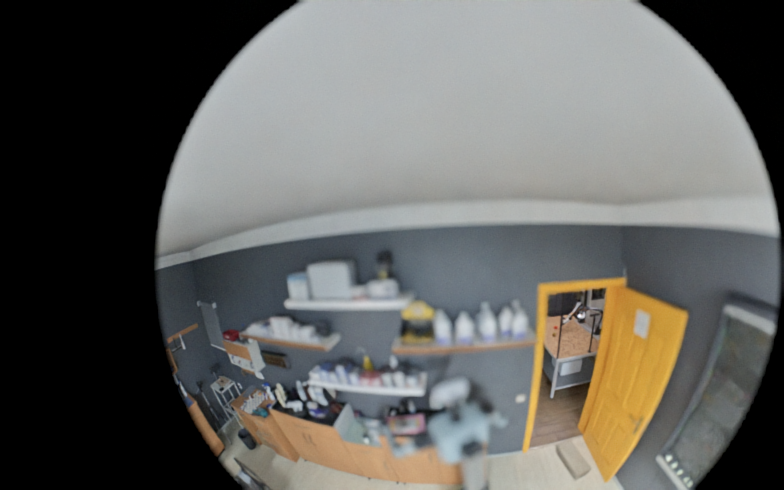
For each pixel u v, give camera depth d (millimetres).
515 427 1920
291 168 416
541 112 308
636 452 1153
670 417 931
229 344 1410
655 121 244
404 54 162
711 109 121
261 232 1388
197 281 1423
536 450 2003
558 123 342
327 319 1619
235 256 1453
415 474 1518
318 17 66
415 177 726
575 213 1551
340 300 1410
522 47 157
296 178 500
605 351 1910
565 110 290
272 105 165
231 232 1116
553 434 2210
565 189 990
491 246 1600
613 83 187
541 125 358
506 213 1526
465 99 275
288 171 429
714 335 723
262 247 1473
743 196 383
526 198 1314
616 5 54
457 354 1728
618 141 374
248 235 1374
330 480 1362
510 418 1890
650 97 184
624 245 1604
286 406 1399
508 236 1595
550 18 104
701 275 824
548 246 1625
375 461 1468
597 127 331
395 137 390
